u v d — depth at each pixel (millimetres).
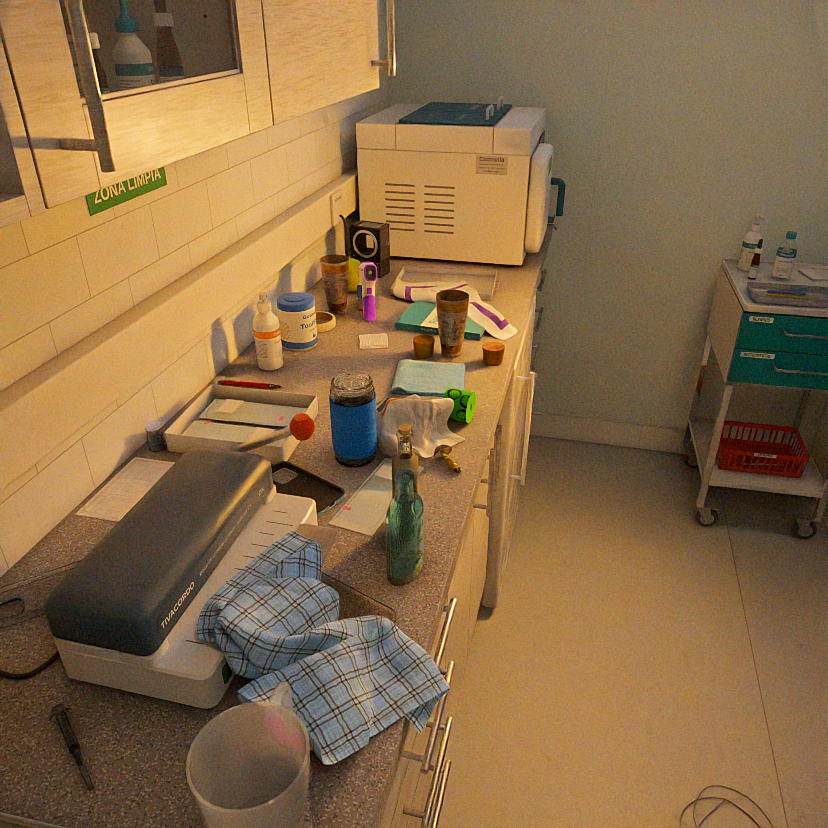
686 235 2513
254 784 744
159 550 856
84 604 785
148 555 849
